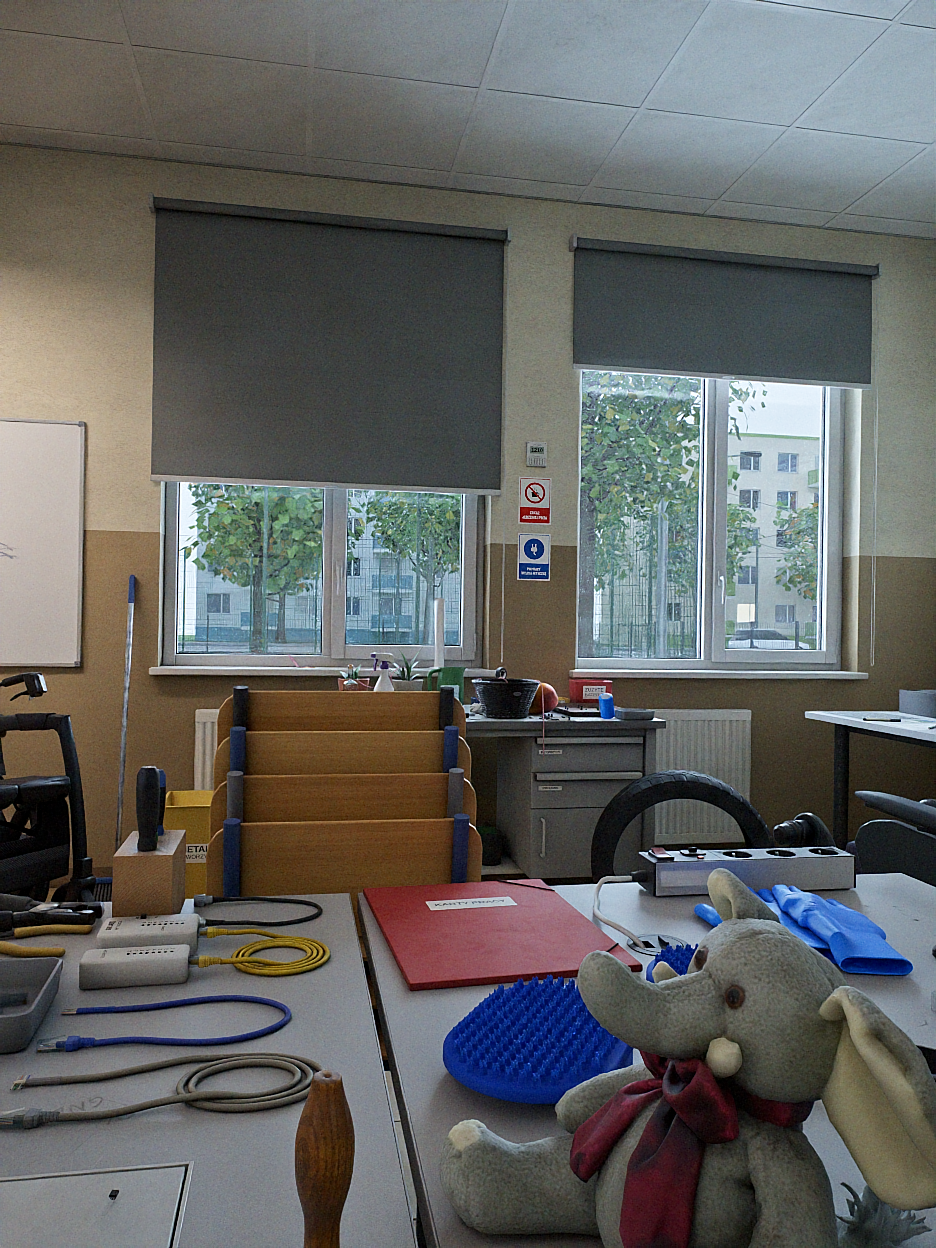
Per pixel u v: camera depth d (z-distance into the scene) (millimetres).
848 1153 612
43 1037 762
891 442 4327
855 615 4315
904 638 4340
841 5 2731
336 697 1371
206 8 2801
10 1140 611
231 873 1194
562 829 3243
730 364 4161
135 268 3713
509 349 3993
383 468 3877
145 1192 558
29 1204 545
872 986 901
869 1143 427
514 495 3998
